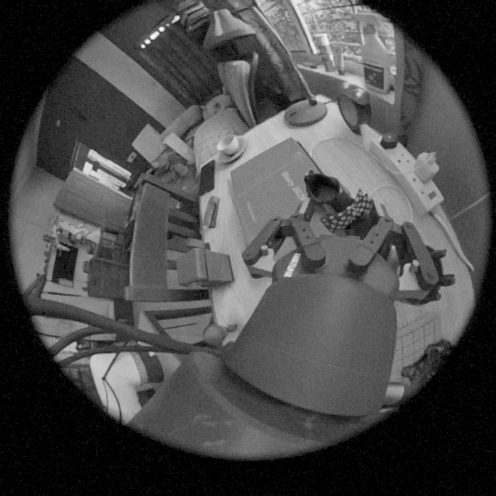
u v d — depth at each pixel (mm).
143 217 345
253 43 444
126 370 202
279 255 284
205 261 285
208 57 1069
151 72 982
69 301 981
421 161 139
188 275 261
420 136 179
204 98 1494
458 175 103
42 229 876
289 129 425
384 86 204
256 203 334
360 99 201
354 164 283
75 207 1455
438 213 146
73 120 847
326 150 333
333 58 334
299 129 404
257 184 352
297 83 569
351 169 284
